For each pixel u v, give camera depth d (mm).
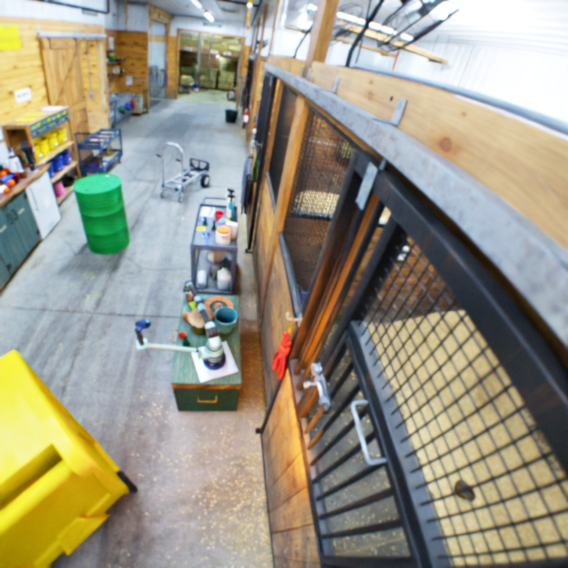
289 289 1842
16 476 746
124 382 2330
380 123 656
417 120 609
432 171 460
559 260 253
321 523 870
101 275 3202
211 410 2282
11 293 2693
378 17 4502
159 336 2770
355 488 2038
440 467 2241
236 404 2249
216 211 3045
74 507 1158
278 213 2273
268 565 1552
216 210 3236
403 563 435
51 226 3566
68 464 819
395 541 1758
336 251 992
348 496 1984
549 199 322
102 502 1370
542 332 328
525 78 3250
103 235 3294
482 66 3985
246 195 3981
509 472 302
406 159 535
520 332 307
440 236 458
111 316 2811
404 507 473
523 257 296
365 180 715
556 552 1672
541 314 270
